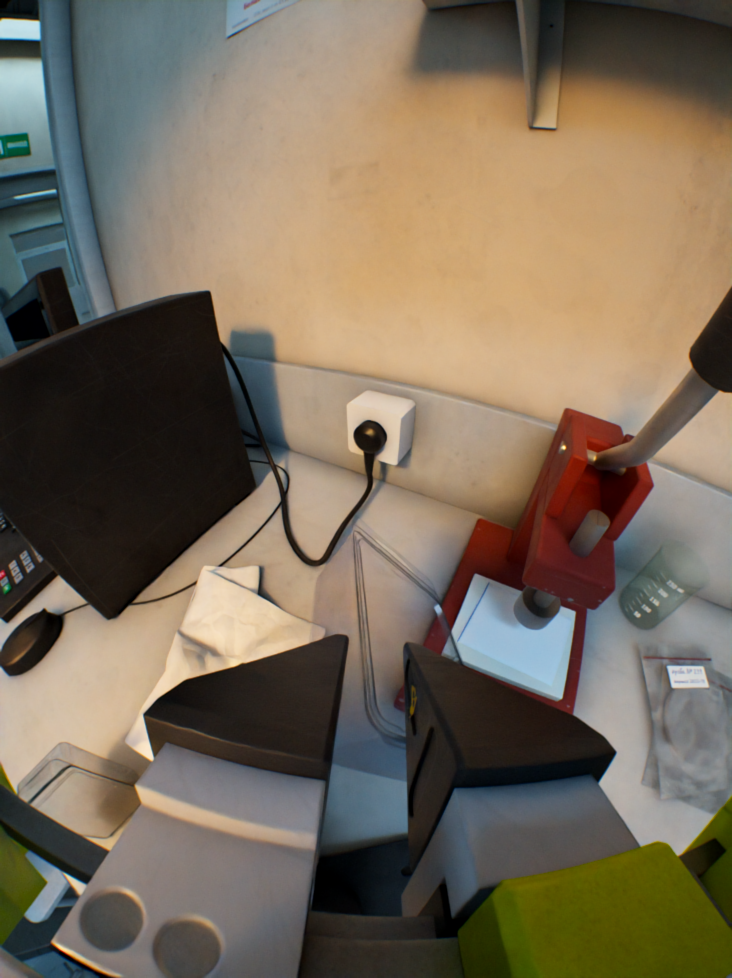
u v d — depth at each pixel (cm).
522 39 7.7
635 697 24.4
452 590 33.1
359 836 17.8
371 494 47.3
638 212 16.2
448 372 35.4
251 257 36.4
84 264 46.0
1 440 15.7
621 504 18.3
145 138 27.1
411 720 6.5
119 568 29.6
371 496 47.0
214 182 30.1
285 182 27.5
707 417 22.7
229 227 34.3
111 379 22.9
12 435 16.5
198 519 38.8
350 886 14.3
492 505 42.2
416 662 7.5
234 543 40.0
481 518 43.9
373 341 37.3
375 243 29.2
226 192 30.7
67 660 25.7
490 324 29.7
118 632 29.3
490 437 36.3
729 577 28.0
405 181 23.4
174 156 28.5
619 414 28.1
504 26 9.4
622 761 20.1
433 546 40.2
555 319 26.1
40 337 26.8
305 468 51.9
